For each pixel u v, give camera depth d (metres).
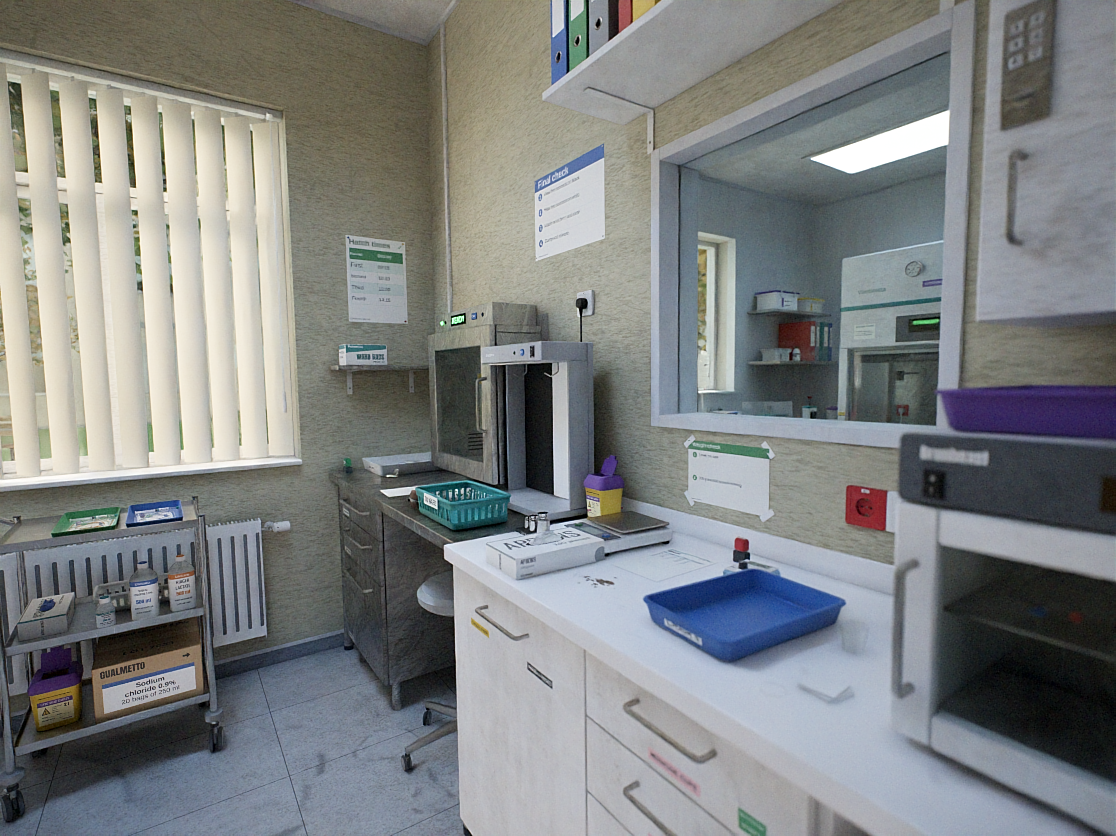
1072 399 0.575
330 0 2.609
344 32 2.717
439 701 2.368
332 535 2.820
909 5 1.070
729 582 1.146
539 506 1.843
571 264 2.000
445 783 1.889
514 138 2.271
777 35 1.283
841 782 0.626
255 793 1.855
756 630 0.898
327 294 2.742
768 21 1.231
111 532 1.851
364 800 1.817
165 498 2.423
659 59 1.374
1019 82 0.732
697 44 1.313
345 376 2.811
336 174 2.733
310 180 2.670
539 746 1.217
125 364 2.377
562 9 1.476
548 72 2.052
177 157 2.433
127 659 1.934
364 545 2.374
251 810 1.782
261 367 2.626
